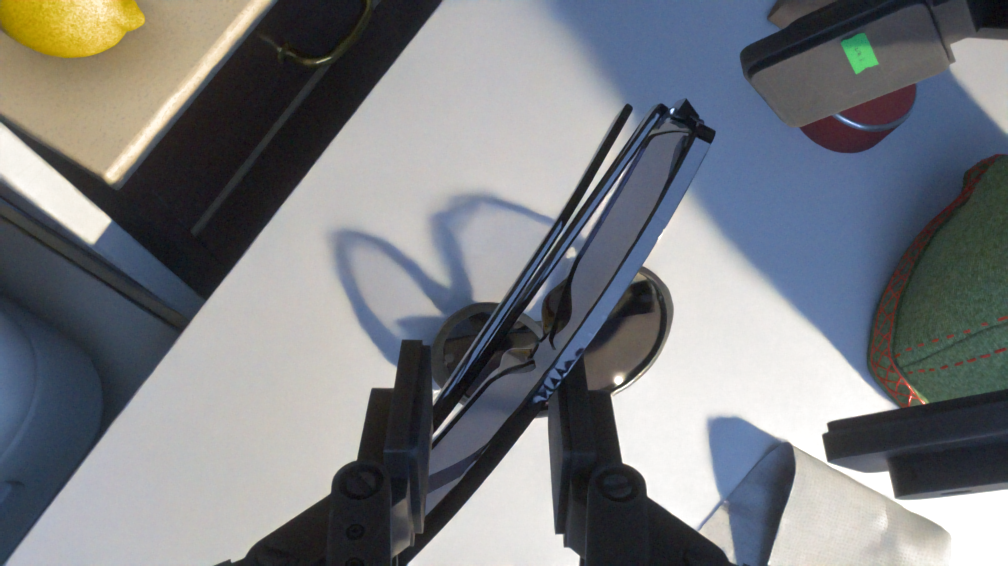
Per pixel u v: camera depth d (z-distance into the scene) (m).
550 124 0.512
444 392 0.208
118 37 0.515
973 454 0.132
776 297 0.489
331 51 0.663
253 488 0.430
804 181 0.515
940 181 0.524
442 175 0.495
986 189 0.453
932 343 0.429
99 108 0.528
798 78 0.175
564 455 0.167
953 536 0.453
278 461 0.435
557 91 0.520
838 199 0.513
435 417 0.208
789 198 0.510
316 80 0.759
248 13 0.563
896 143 0.530
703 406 0.464
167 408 0.439
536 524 0.437
